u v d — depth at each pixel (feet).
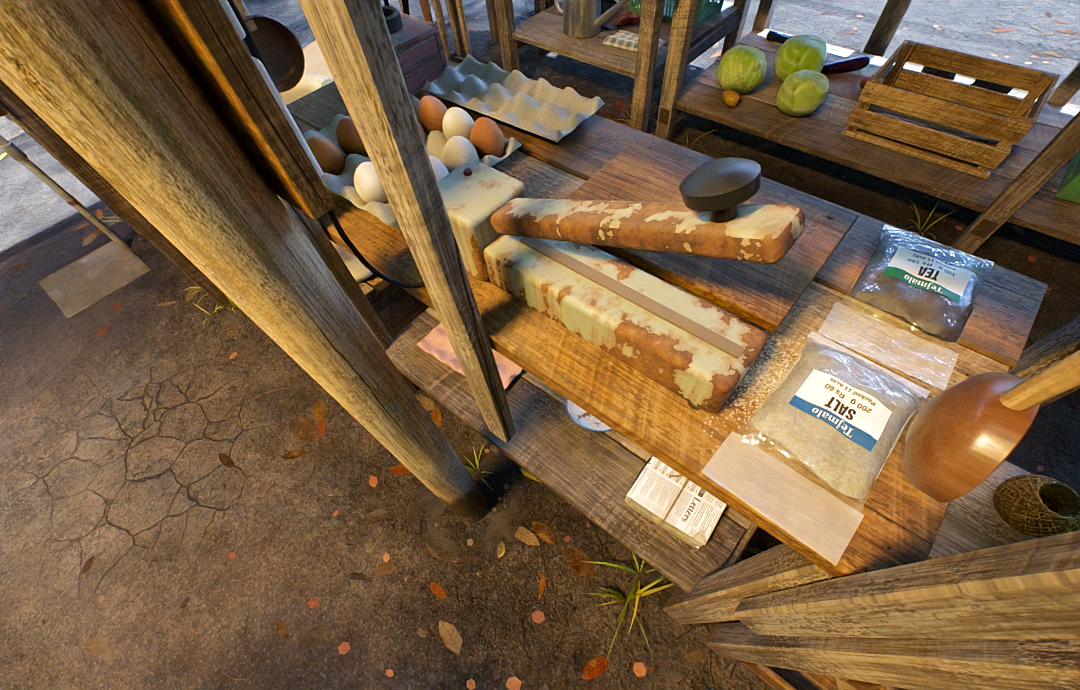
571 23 6.203
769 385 1.355
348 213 1.873
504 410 1.917
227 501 3.909
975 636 0.765
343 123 1.887
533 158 2.012
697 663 3.132
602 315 1.289
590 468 3.108
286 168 1.015
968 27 7.652
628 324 1.264
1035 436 3.863
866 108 4.892
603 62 5.949
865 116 4.916
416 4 9.276
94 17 0.723
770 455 1.241
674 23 5.007
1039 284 1.506
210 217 1.006
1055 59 6.990
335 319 1.430
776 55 5.679
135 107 0.813
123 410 4.449
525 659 3.193
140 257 5.617
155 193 0.930
